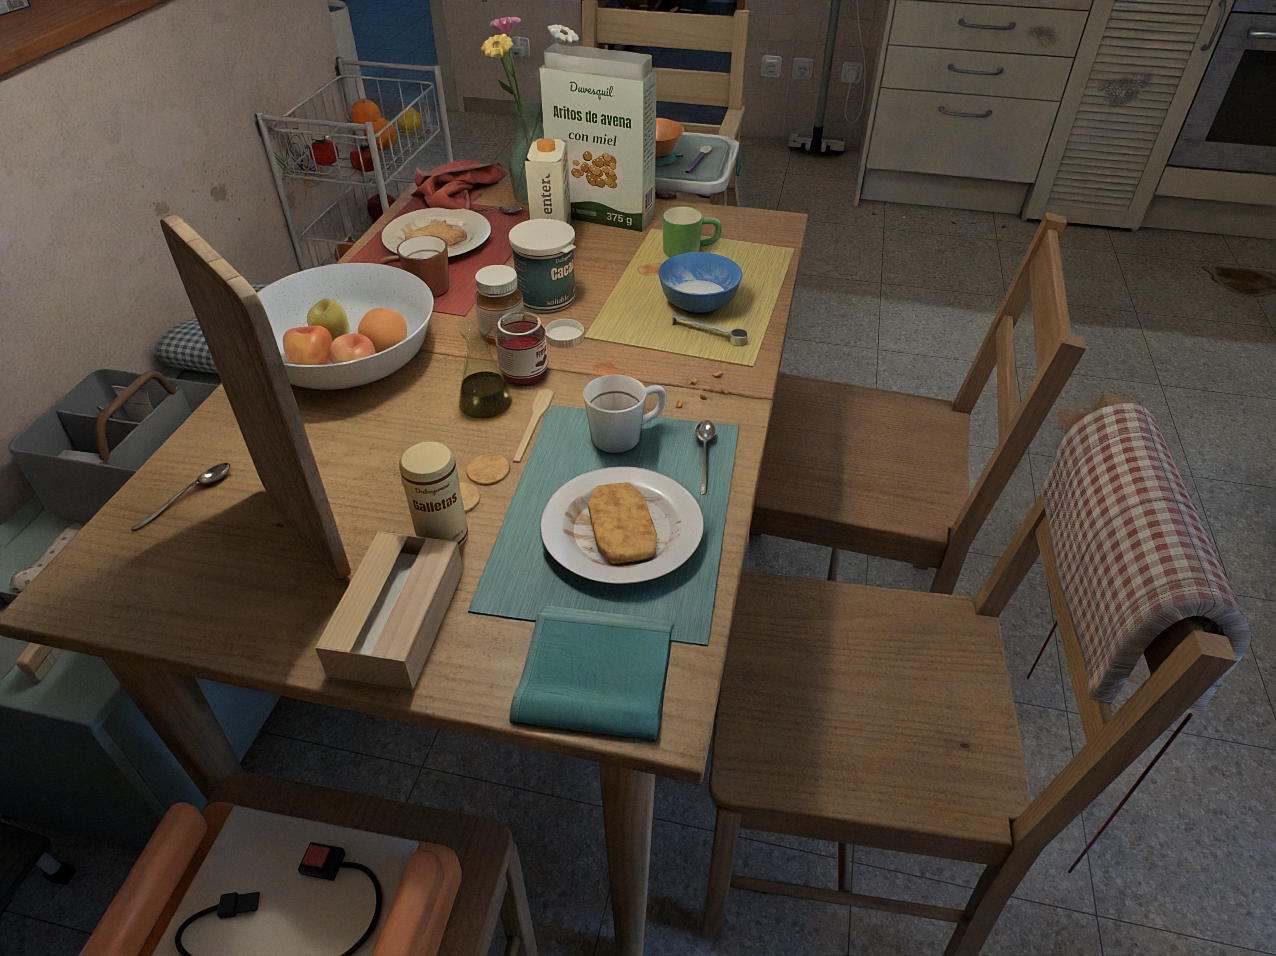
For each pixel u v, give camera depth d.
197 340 1.743
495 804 1.613
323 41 2.198
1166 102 2.925
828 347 2.688
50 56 1.454
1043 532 1.200
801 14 3.514
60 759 1.343
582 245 1.610
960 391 1.715
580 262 1.565
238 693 1.589
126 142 1.637
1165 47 2.817
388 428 1.226
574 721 0.873
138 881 0.921
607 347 1.371
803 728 1.208
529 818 1.593
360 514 1.102
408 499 1.003
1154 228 3.253
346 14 2.276
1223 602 0.830
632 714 0.874
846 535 1.526
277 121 1.977
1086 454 1.042
